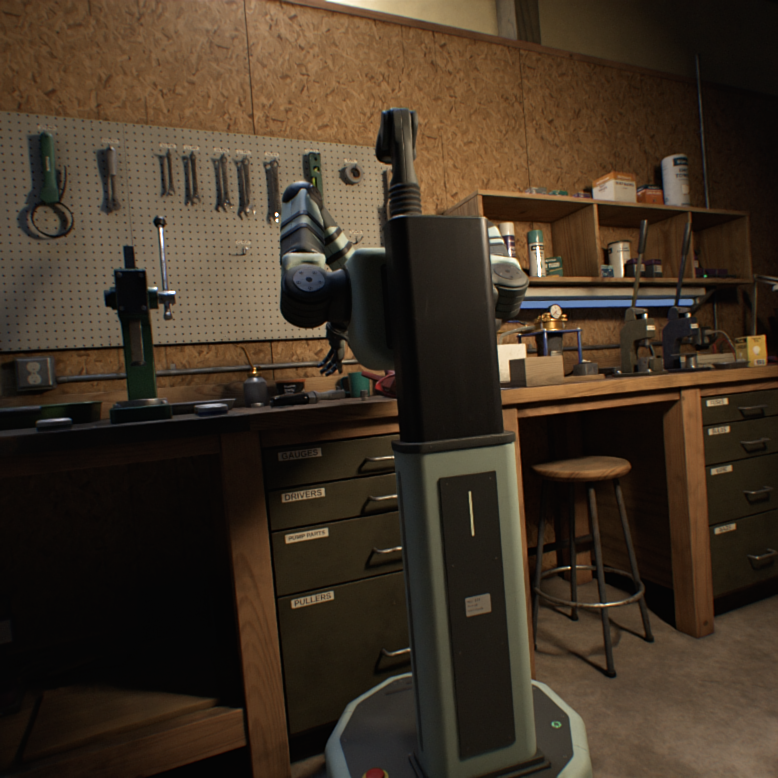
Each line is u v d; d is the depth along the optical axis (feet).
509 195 6.923
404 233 3.004
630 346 6.595
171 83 6.217
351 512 4.523
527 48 8.177
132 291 4.308
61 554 5.753
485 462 3.090
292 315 3.485
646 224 6.292
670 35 10.085
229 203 6.272
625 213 8.086
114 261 5.892
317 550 4.406
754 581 6.504
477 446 3.076
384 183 7.153
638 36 9.767
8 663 5.068
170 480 6.189
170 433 3.897
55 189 5.548
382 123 3.641
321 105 6.922
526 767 3.160
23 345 5.553
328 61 6.962
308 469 4.383
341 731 3.668
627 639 6.203
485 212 7.524
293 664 4.320
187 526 6.256
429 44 7.538
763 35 11.139
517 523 3.169
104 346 5.851
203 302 6.255
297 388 6.308
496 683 3.105
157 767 3.923
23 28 5.646
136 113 6.071
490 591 3.093
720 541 6.274
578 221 7.768
